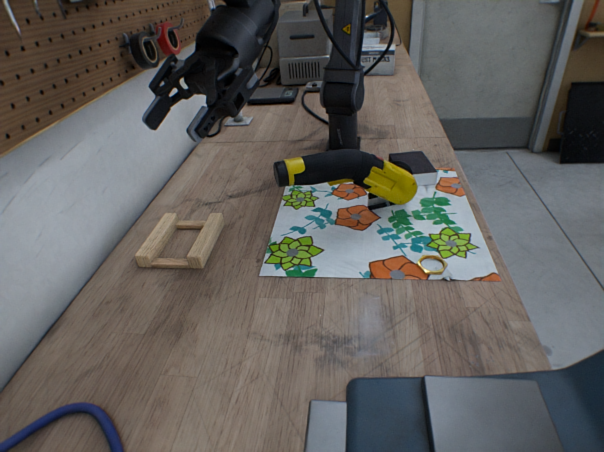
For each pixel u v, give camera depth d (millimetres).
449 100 2723
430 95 2718
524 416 273
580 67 2459
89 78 566
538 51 2482
